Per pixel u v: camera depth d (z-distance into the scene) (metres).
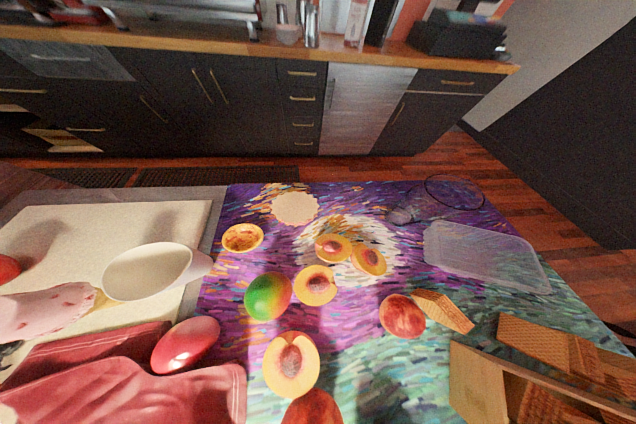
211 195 0.330
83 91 0.833
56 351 0.180
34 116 1.163
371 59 0.786
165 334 0.168
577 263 1.128
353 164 1.573
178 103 0.932
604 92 1.168
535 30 1.467
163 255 0.204
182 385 0.171
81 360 0.178
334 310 0.229
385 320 0.206
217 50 0.708
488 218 0.350
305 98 0.933
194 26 0.835
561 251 1.175
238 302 0.226
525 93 1.563
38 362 0.174
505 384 0.178
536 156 1.526
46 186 0.353
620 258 1.179
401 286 0.255
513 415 0.151
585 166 1.270
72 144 1.246
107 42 0.656
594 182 1.237
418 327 0.191
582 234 1.282
